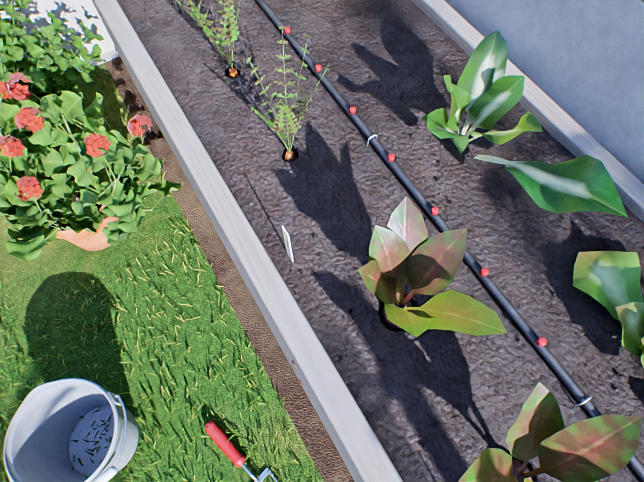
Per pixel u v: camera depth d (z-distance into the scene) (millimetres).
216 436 1047
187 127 970
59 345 1176
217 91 1058
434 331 795
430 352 779
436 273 714
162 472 1044
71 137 994
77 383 958
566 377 740
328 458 1053
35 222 973
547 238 873
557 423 606
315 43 1116
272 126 850
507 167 842
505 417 732
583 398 725
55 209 1075
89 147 891
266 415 1096
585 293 826
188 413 1100
